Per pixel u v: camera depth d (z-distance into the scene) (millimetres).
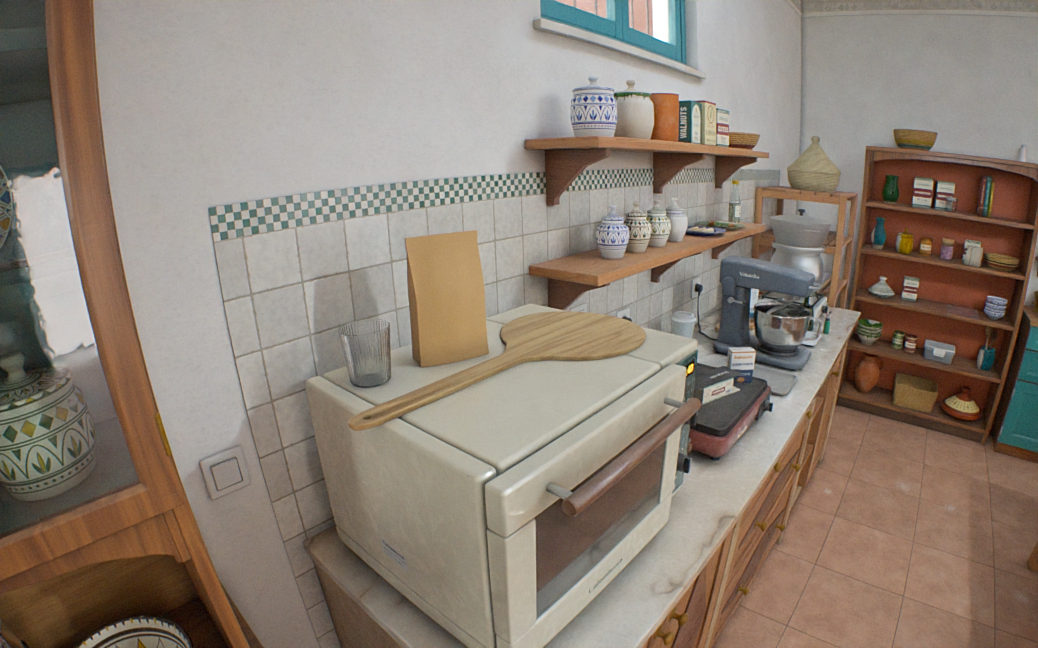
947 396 2938
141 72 615
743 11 2151
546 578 683
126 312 443
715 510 1054
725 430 1199
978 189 2500
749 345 1895
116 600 711
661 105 1441
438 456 630
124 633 653
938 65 2450
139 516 481
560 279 1293
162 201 691
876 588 1749
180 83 663
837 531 2111
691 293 2171
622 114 1324
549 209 1368
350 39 854
